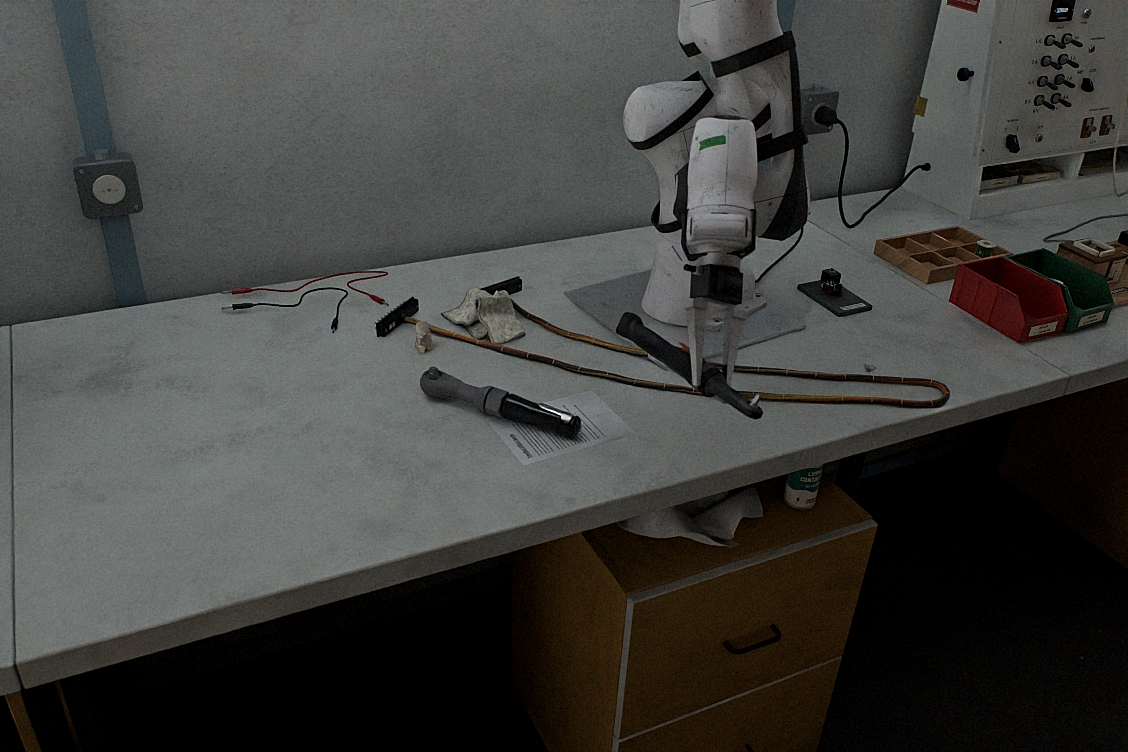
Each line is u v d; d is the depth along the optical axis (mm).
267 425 1379
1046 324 1679
